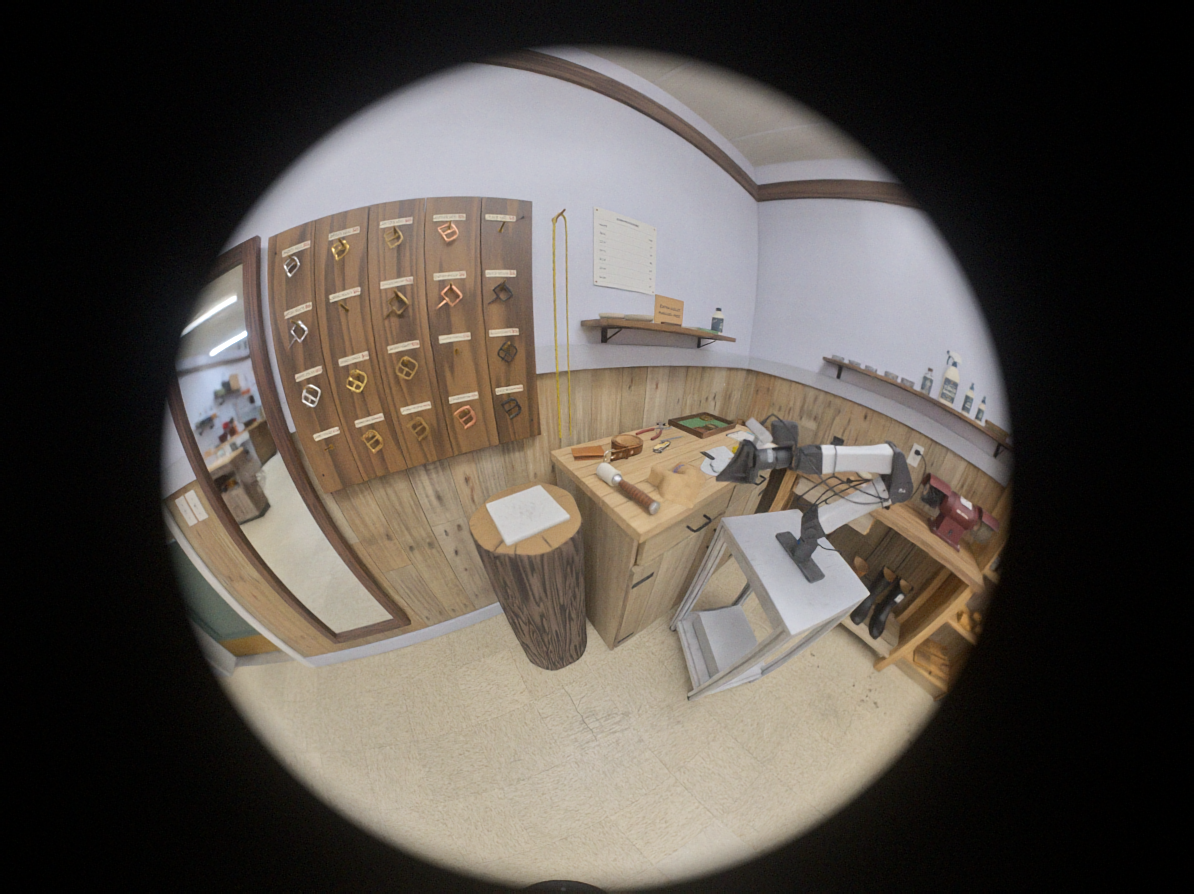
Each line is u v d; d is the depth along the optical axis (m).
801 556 0.526
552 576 0.567
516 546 0.532
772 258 0.979
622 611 0.789
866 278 0.568
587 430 0.984
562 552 0.549
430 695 0.741
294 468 0.411
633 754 0.595
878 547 0.859
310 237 0.203
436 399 0.605
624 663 0.971
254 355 0.235
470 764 0.506
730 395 1.478
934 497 0.441
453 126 0.216
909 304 0.418
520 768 0.529
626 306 0.816
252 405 0.281
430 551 0.828
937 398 0.442
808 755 0.369
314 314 0.316
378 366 0.479
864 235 0.438
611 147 0.438
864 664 0.616
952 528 0.344
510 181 0.412
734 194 0.743
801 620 0.392
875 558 0.874
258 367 0.255
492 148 0.319
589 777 0.513
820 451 0.431
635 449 0.856
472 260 0.479
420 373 0.550
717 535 0.751
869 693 0.461
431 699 0.725
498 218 0.444
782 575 0.512
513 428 0.774
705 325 1.073
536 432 0.826
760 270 1.085
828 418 1.066
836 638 0.831
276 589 0.426
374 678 0.721
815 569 0.496
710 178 0.643
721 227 0.825
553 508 0.632
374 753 0.396
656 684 0.868
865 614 0.741
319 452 0.457
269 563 0.408
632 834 0.275
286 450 0.382
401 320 0.461
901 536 0.719
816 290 0.854
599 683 0.888
